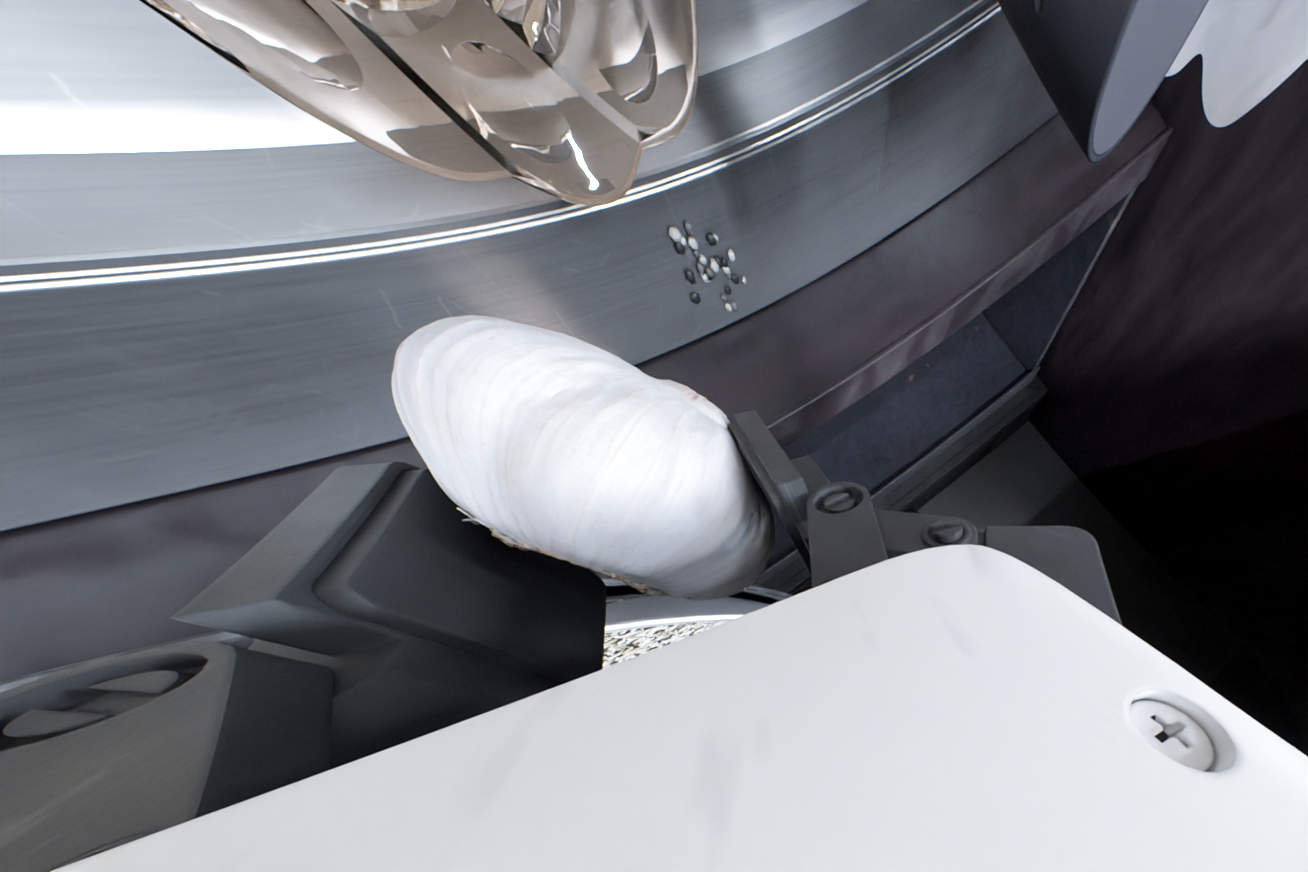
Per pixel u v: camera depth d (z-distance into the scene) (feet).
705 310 0.815
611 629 0.485
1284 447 1.486
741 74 0.707
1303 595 1.796
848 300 0.944
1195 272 1.373
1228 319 1.381
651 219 0.683
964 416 1.788
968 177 1.062
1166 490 1.863
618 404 0.182
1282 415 1.436
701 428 0.222
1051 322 1.689
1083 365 1.776
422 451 0.195
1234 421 1.527
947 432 1.753
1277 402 1.423
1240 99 0.637
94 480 0.621
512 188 0.603
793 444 1.582
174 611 0.635
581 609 0.253
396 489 0.202
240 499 0.667
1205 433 1.610
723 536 0.222
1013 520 2.042
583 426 0.172
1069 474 2.171
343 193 0.561
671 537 0.206
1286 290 1.274
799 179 0.783
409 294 0.606
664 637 0.808
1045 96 1.092
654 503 0.192
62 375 0.555
